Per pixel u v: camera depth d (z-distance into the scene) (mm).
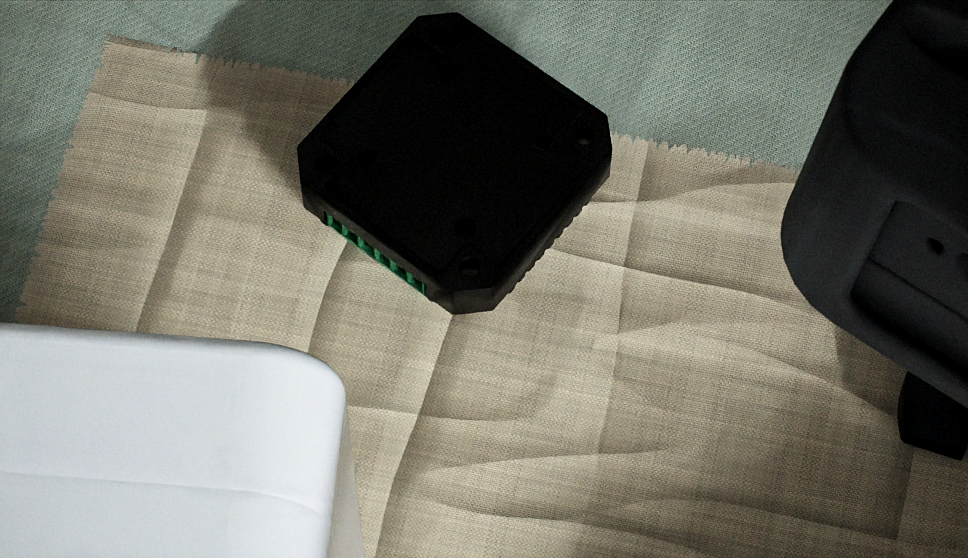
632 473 455
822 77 488
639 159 479
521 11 493
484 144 465
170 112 483
